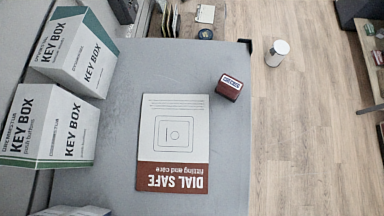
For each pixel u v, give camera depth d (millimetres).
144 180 371
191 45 464
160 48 464
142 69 448
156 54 459
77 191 370
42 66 274
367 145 1698
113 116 417
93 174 381
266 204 1587
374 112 1796
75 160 322
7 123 247
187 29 1093
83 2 448
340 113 1806
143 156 385
